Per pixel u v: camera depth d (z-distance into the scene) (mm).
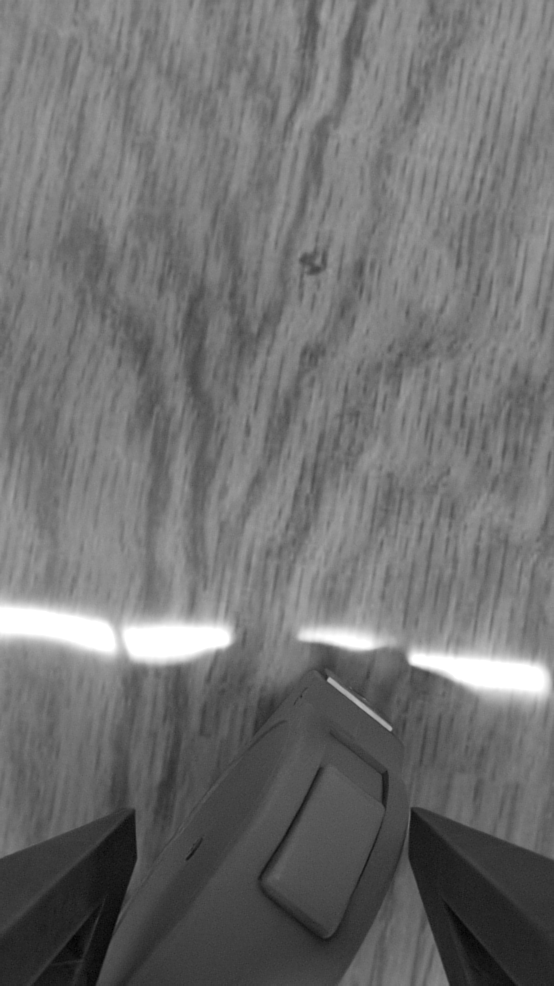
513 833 173
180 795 172
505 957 93
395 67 180
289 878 108
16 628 173
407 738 173
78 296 176
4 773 172
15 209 177
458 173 179
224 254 177
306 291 177
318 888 109
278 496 175
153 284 177
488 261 178
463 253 178
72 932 104
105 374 176
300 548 175
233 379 176
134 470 175
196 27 180
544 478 176
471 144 179
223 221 178
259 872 111
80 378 176
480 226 179
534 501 176
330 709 148
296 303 177
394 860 119
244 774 149
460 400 177
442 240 178
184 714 173
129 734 172
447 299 178
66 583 174
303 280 177
